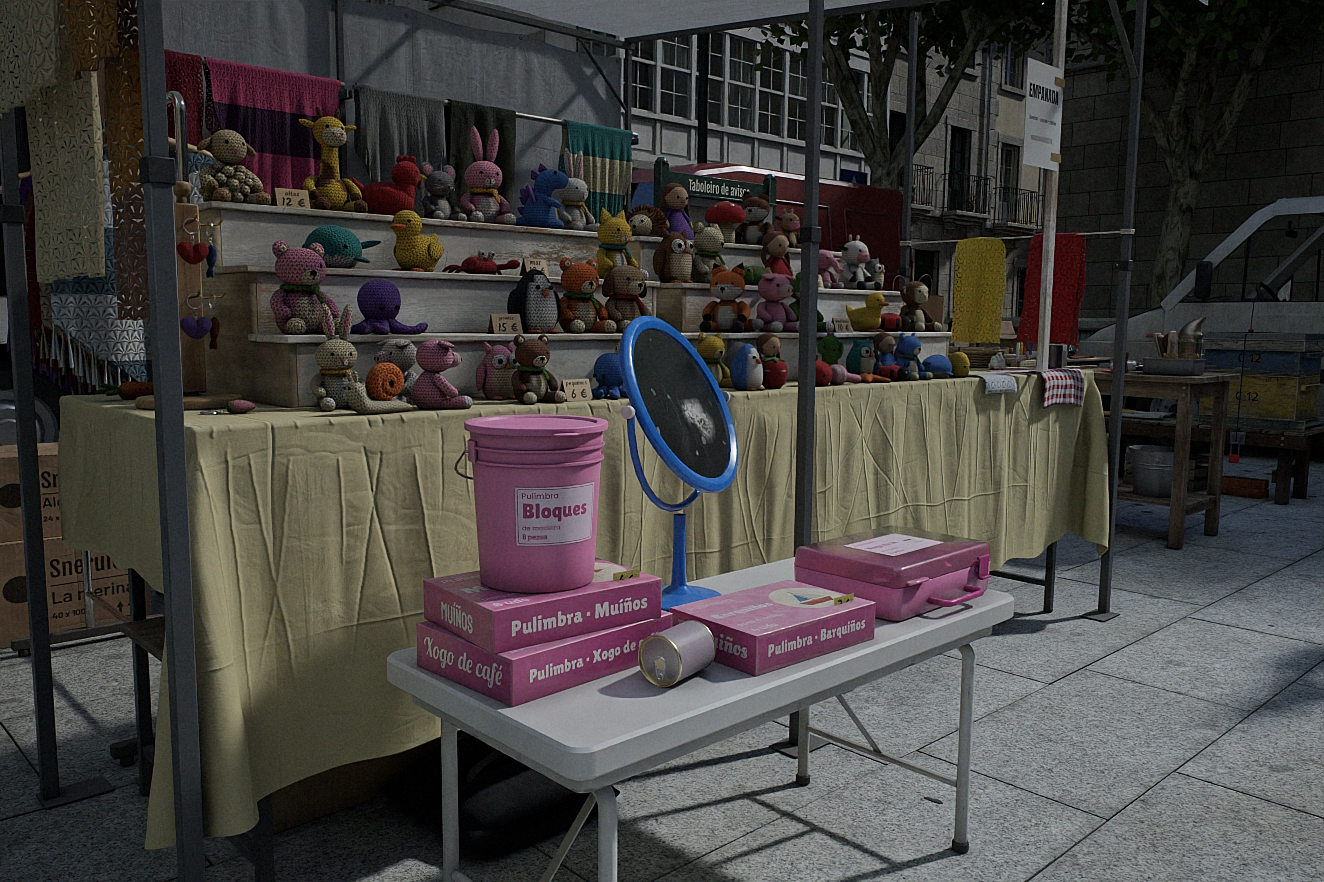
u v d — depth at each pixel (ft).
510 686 4.491
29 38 5.645
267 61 13.107
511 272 8.364
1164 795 7.311
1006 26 43.651
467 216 8.407
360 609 5.660
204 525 4.988
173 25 12.322
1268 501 19.432
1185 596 12.629
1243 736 8.369
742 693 4.695
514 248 8.362
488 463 4.733
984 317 12.698
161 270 4.548
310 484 5.400
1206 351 19.770
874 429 8.850
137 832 6.656
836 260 10.557
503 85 15.533
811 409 7.769
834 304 10.393
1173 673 9.863
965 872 6.263
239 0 12.814
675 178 17.850
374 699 5.747
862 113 45.818
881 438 8.911
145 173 4.486
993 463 10.231
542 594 4.788
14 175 6.576
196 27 12.498
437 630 4.872
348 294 6.835
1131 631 11.181
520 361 6.521
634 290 7.952
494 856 6.333
